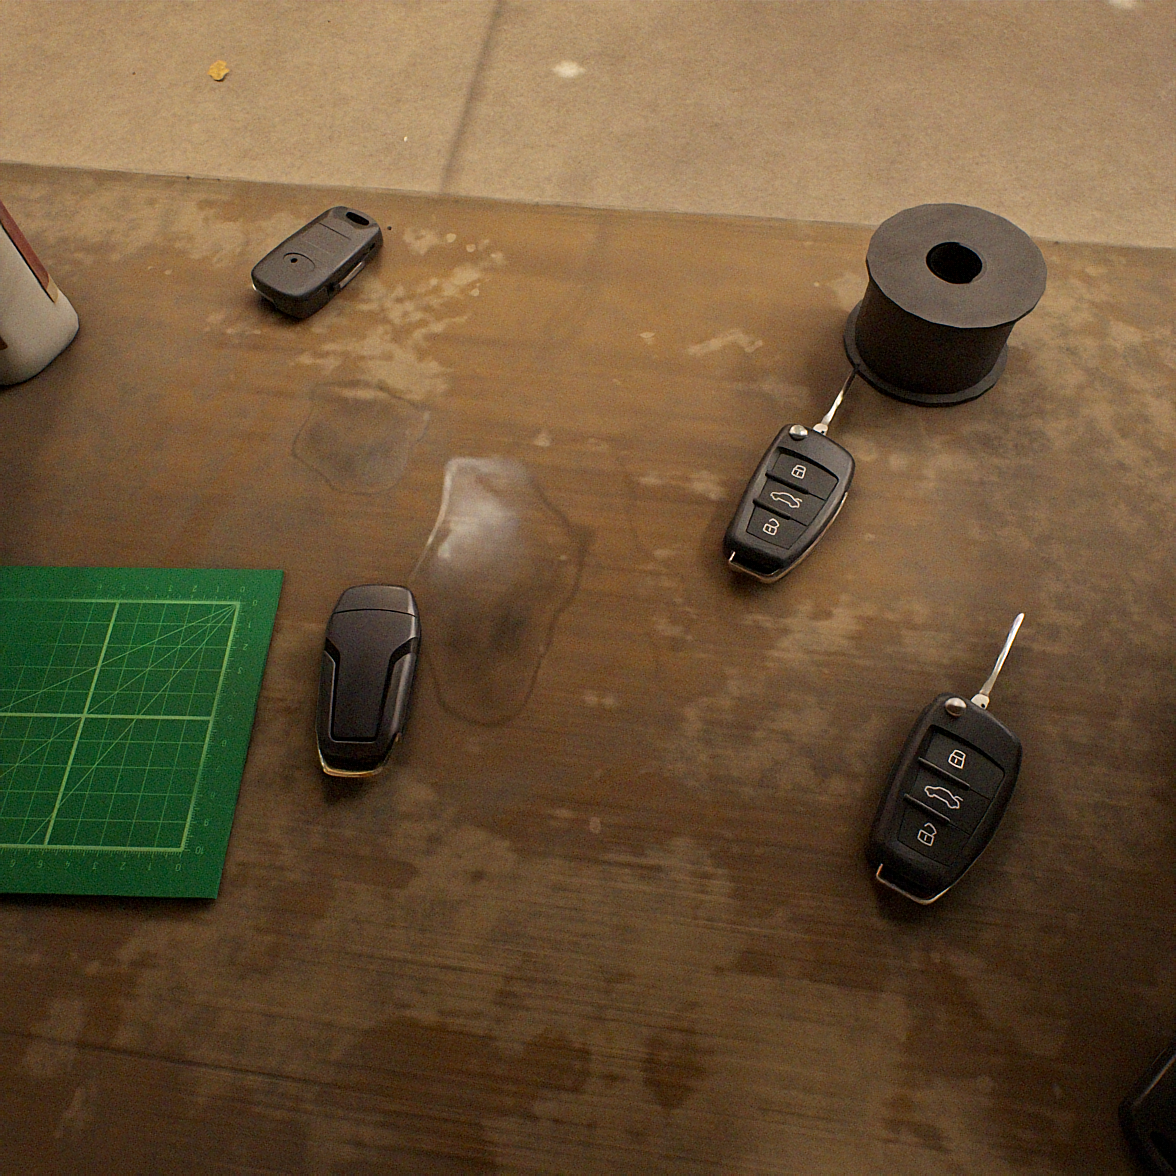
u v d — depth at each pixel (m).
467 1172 0.300
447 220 0.513
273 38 0.970
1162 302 0.472
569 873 0.344
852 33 0.951
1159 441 0.431
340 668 0.368
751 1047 0.315
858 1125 0.303
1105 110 0.884
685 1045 0.316
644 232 0.505
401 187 0.855
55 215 0.522
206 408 0.453
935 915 0.334
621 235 0.504
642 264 0.493
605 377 0.457
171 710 0.374
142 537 0.418
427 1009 0.323
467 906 0.339
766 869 0.343
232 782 0.359
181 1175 0.301
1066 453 0.429
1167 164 0.846
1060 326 0.466
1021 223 0.814
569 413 0.447
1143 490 0.418
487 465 0.433
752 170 0.855
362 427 0.445
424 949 0.332
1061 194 0.830
